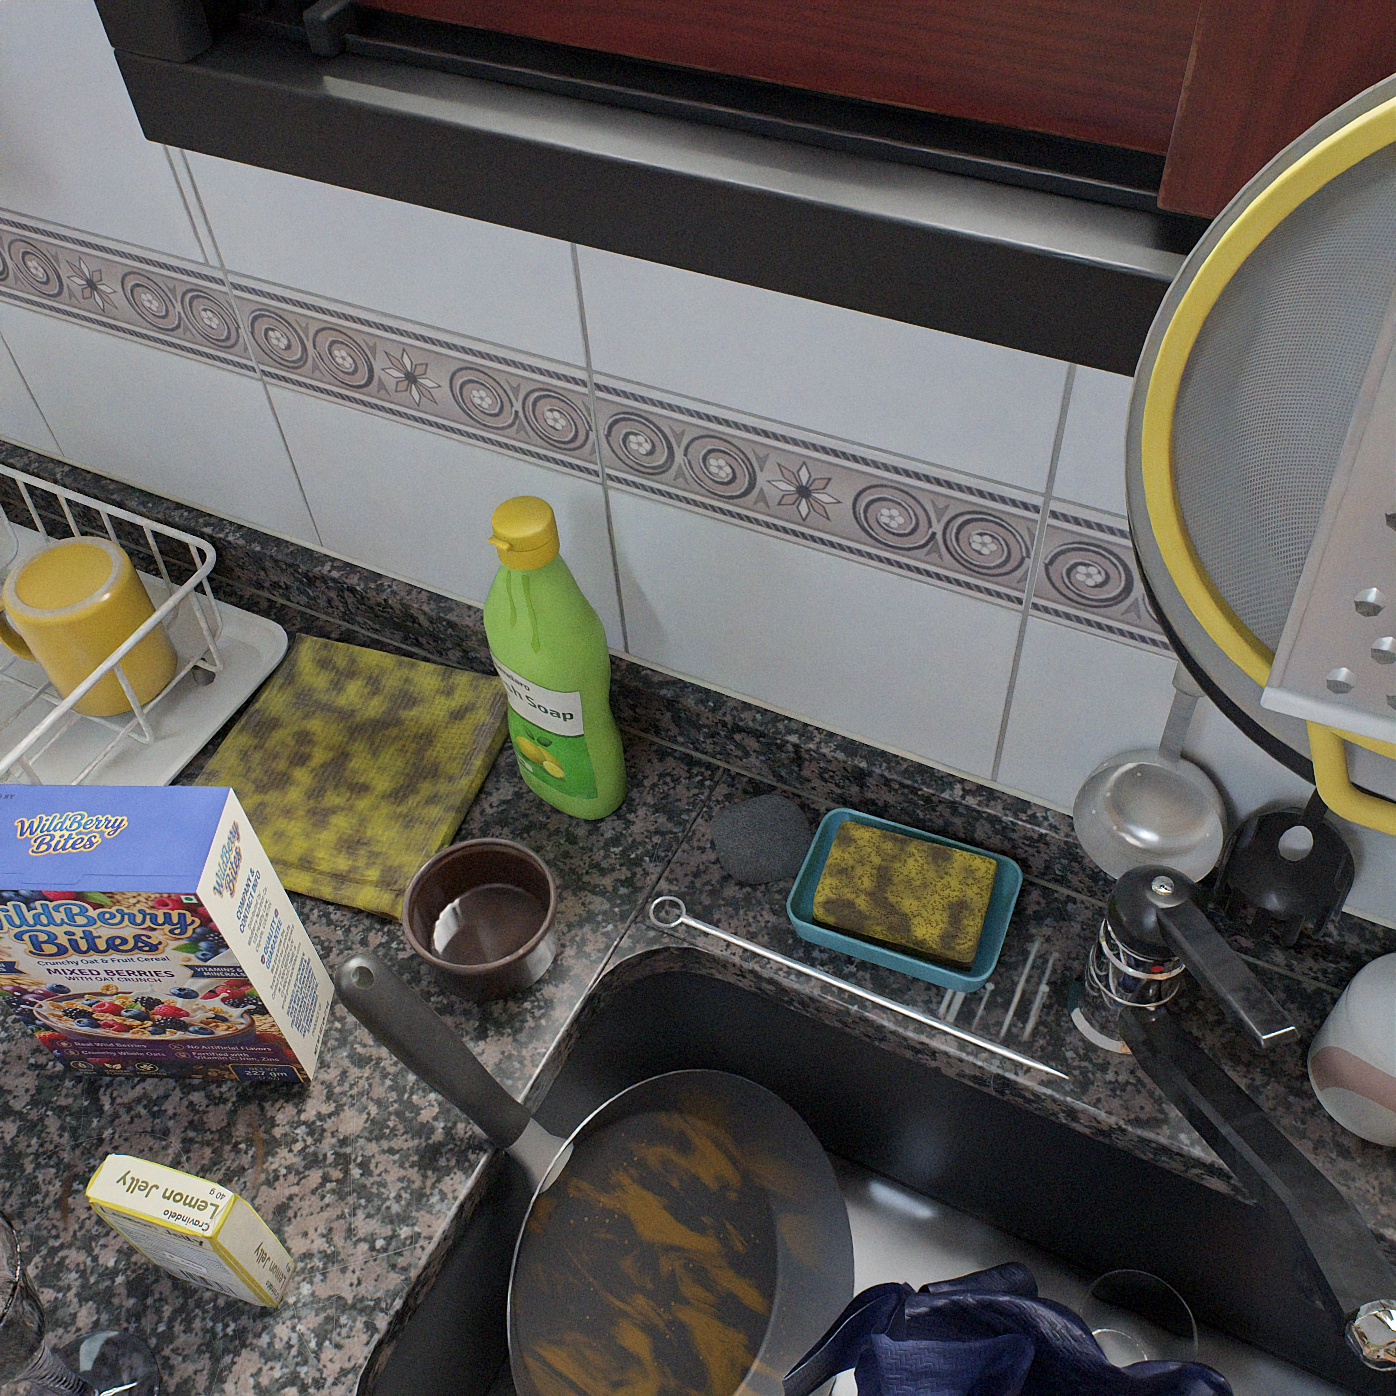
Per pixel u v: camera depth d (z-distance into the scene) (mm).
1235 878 734
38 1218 730
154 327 887
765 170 597
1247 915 767
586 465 786
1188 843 749
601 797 860
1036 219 561
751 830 835
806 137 608
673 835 869
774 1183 871
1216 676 451
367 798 894
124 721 950
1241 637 418
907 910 779
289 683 963
